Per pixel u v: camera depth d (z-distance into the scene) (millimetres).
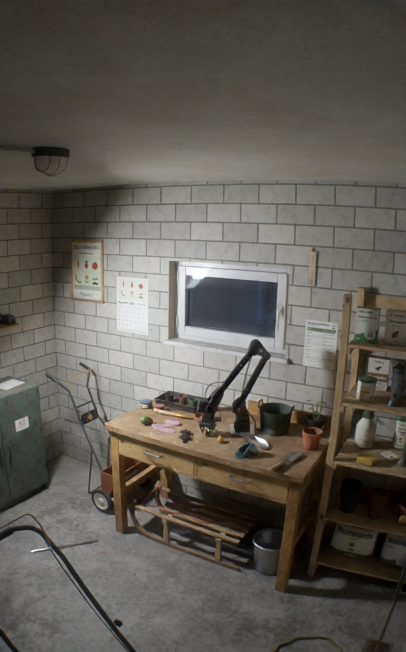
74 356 4056
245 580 2709
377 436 2811
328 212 2750
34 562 2781
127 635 2213
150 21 600
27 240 3727
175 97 1043
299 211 2843
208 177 2887
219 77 879
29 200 3679
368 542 2618
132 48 714
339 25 570
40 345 4000
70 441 4289
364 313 2398
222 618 2370
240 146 1715
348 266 2745
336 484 2956
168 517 3020
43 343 4029
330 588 2577
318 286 2865
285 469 2456
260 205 2968
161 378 3606
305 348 2974
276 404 3027
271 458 2585
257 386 3198
